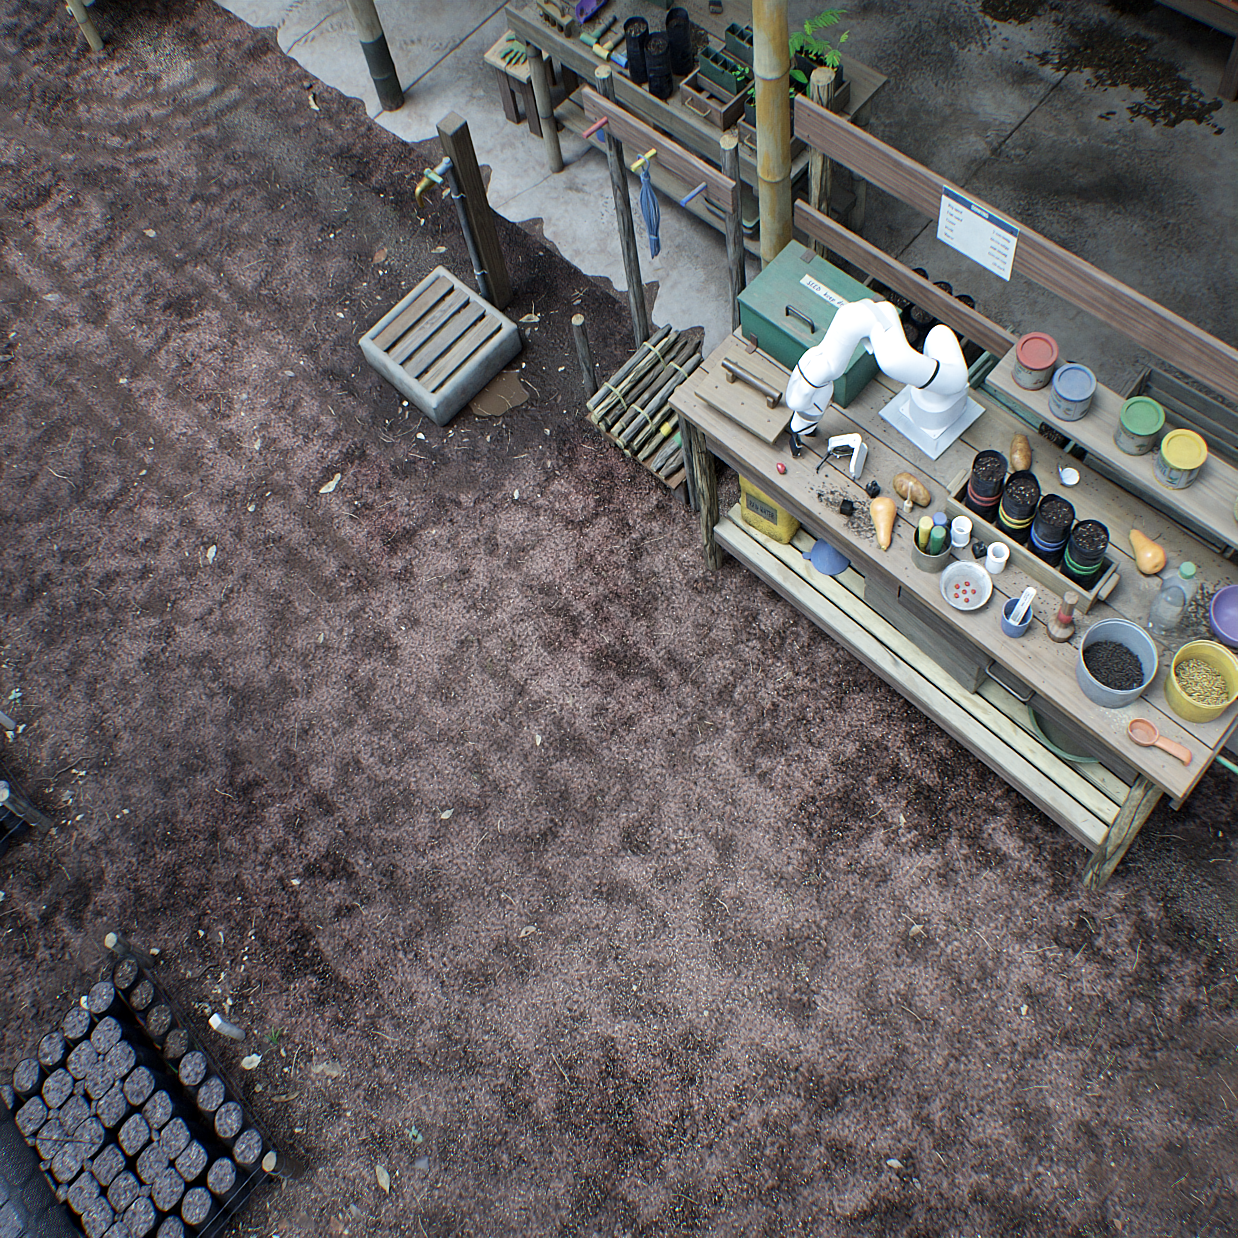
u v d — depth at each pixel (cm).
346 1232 329.6
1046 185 454.3
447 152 407.8
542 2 434.8
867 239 455.4
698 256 463.5
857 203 443.5
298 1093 347.7
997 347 303.9
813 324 319.8
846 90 395.7
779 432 320.0
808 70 395.9
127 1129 331.3
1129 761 277.1
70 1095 339.5
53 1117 337.3
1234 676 273.8
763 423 321.8
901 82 488.5
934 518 294.7
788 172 352.0
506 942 358.1
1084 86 473.4
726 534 380.2
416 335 450.7
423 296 458.7
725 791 368.7
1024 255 276.5
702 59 401.8
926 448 318.4
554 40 426.0
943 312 311.0
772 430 320.4
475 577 414.8
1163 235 436.6
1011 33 491.7
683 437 382.4
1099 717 281.1
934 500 312.3
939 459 317.5
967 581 299.8
